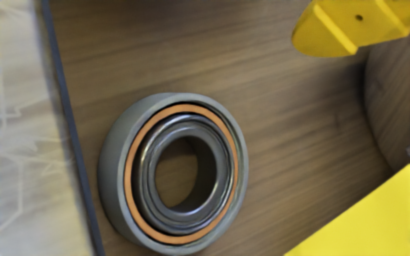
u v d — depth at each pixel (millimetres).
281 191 146
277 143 144
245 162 128
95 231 81
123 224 113
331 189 157
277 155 144
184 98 117
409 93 145
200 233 123
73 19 110
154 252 124
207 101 121
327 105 154
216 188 124
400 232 54
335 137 157
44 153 65
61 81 76
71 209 67
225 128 126
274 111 143
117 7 115
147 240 114
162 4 122
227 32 132
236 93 135
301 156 149
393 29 105
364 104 160
